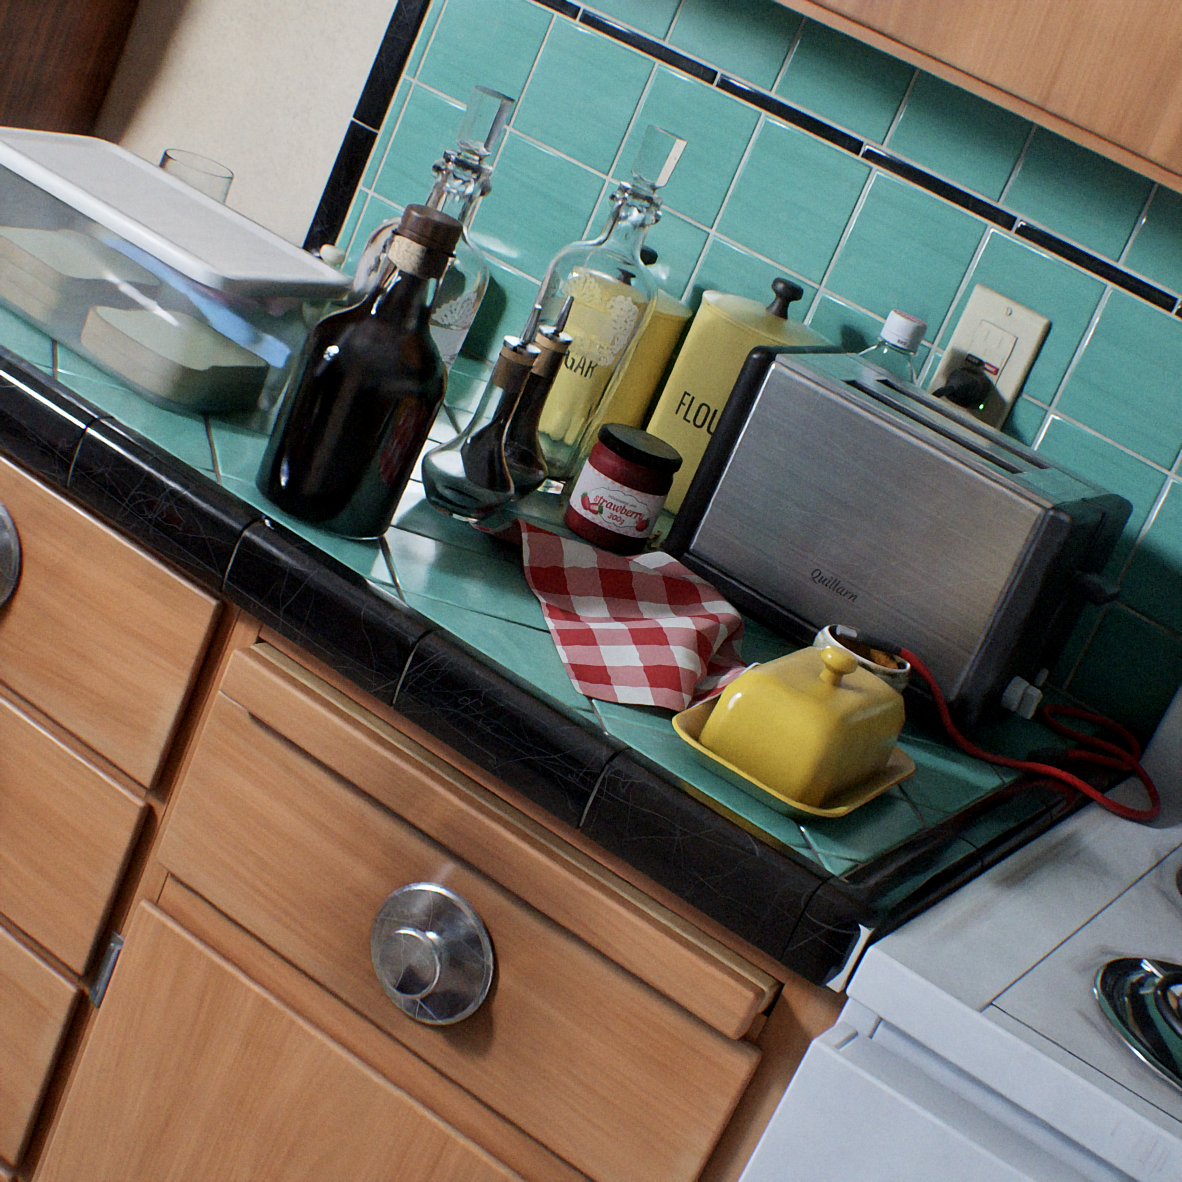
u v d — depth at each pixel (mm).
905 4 1494
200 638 1450
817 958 1241
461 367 1981
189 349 1598
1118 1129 1153
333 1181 1443
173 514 1427
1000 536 1530
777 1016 1290
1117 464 1761
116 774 1510
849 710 1356
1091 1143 1161
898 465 1560
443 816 1350
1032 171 1770
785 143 1869
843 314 1860
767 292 1890
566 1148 1355
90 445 1455
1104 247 1748
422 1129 1404
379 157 2061
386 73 2045
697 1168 1313
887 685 1429
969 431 1632
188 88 2170
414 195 2047
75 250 1667
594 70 1947
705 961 1278
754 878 1255
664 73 1916
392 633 1356
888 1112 1184
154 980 1498
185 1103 1497
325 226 2093
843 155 1846
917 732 1568
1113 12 1427
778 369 1597
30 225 2155
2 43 2055
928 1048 1218
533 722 1315
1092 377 1764
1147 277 1734
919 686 1570
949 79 1496
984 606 1540
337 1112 1435
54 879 1533
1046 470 1617
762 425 1607
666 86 1916
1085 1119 1161
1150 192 1727
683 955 1282
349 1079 1428
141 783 1488
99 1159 1541
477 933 1363
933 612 1558
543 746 1312
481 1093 1380
